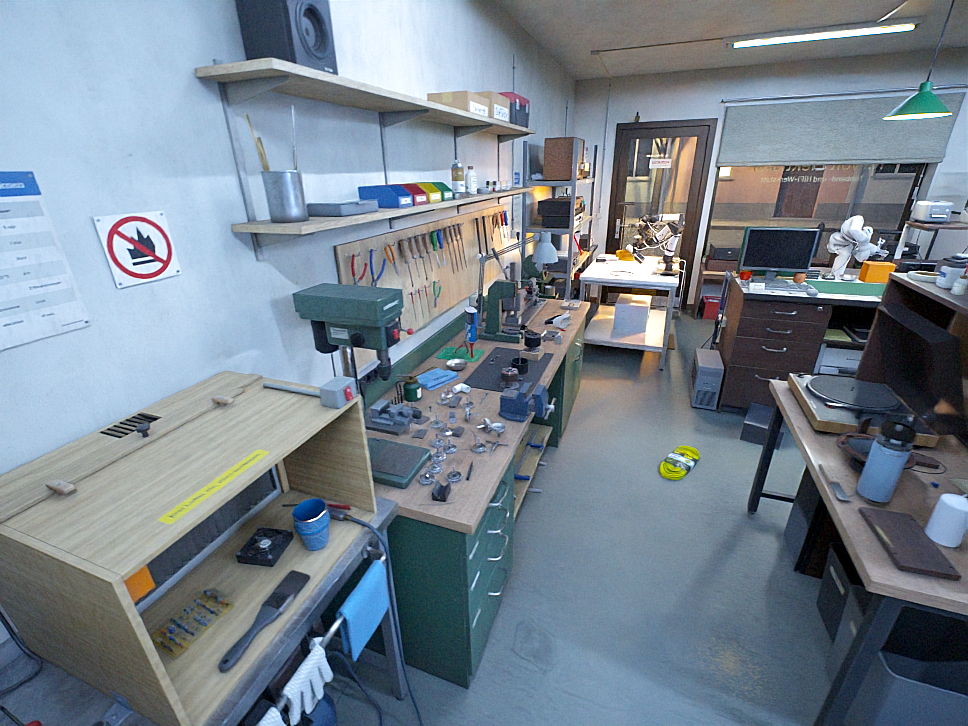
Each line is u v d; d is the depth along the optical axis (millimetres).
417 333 2289
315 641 900
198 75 1052
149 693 704
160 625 907
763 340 3036
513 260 3740
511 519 1845
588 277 3993
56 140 838
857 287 2999
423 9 1971
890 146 4486
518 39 3188
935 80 4214
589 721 1505
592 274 4076
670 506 2445
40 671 839
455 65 2323
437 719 1519
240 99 1125
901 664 1546
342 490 1206
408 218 2067
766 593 1939
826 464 1496
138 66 951
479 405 1912
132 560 616
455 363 2302
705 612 1863
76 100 859
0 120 765
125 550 632
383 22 1717
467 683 1591
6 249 788
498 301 2558
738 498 2493
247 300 1285
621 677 1632
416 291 2082
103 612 637
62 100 839
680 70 4835
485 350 2491
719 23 3250
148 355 1044
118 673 722
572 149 3536
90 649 727
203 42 1075
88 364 931
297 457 1221
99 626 667
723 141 4955
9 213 786
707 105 4900
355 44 1583
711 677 1626
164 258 1046
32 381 848
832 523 1889
